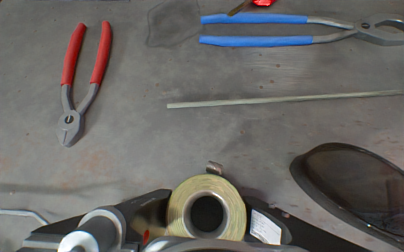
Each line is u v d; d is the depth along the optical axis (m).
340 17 0.253
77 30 0.250
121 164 0.194
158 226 0.127
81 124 0.205
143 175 0.189
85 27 0.258
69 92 0.228
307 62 0.229
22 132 0.212
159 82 0.228
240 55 0.237
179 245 0.051
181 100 0.218
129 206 0.111
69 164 0.196
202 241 0.051
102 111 0.217
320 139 0.194
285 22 0.249
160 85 0.226
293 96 0.206
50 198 0.184
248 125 0.203
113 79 0.233
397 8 0.255
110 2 0.284
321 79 0.220
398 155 0.185
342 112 0.204
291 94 0.214
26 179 0.192
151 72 0.234
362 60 0.227
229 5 0.271
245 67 0.230
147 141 0.201
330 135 0.195
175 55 0.242
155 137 0.203
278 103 0.211
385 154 0.186
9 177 0.194
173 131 0.204
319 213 0.170
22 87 0.234
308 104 0.209
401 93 0.203
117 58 0.244
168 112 0.213
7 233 0.175
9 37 0.267
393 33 0.239
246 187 0.180
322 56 0.231
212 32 0.253
